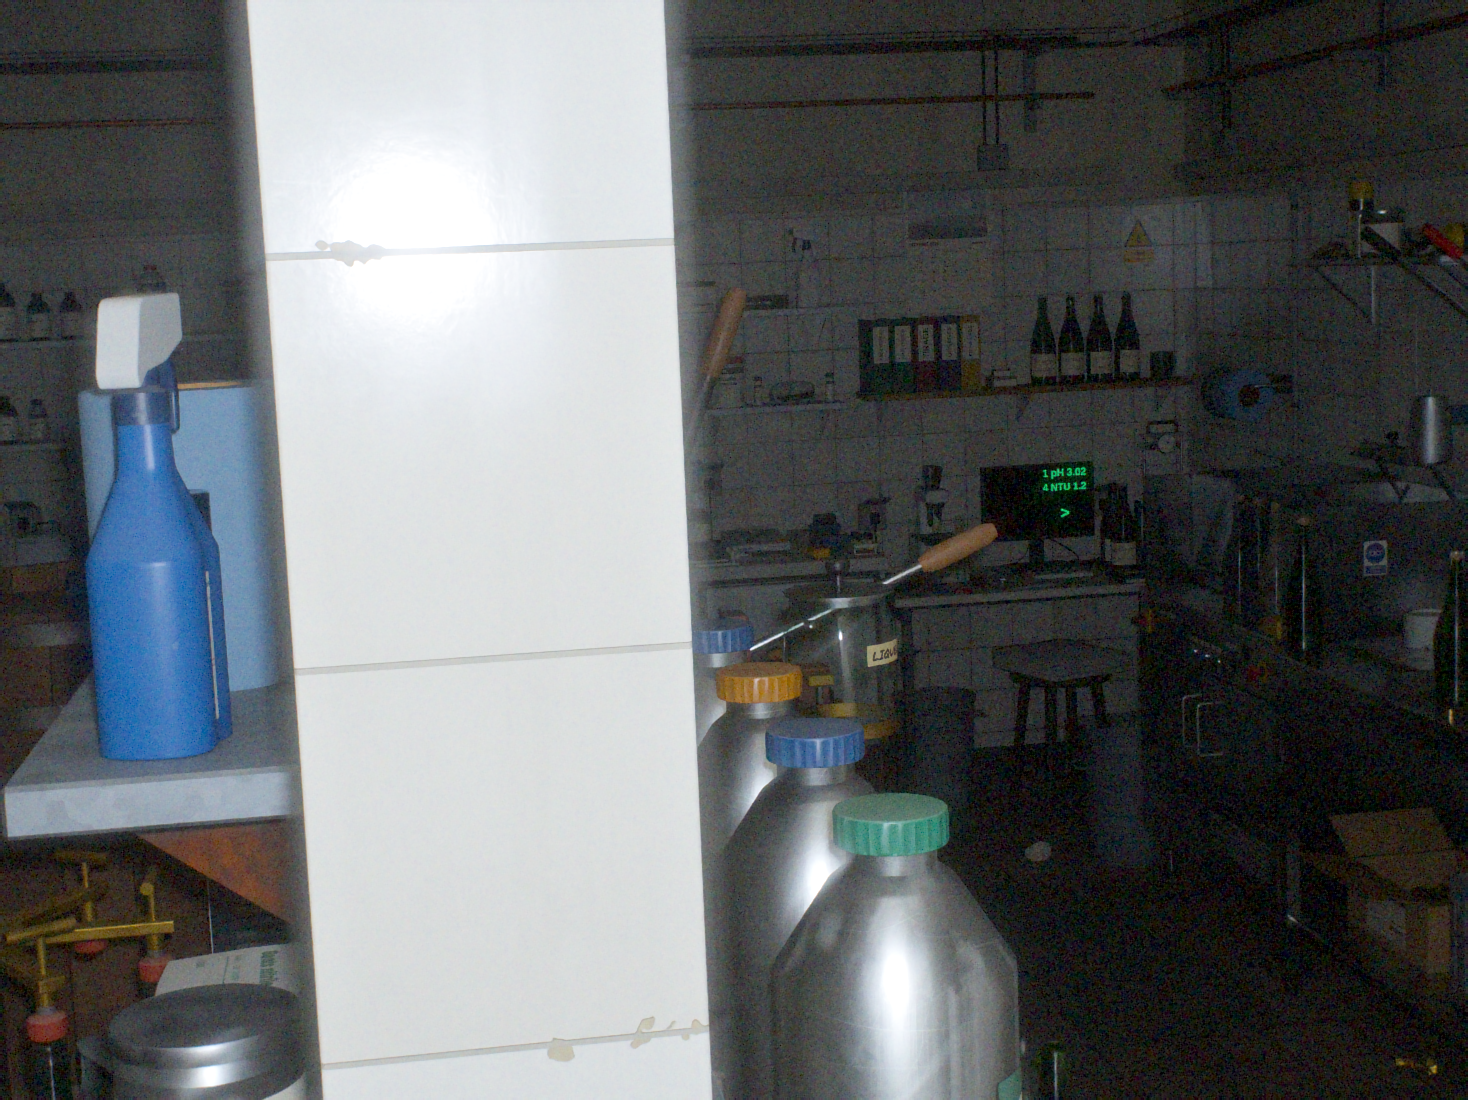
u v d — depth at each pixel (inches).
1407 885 202.69
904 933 36.92
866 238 284.88
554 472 31.35
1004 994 37.39
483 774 31.74
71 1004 108.04
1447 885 197.36
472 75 30.45
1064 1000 205.87
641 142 30.96
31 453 271.05
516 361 31.06
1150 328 292.78
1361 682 184.53
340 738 31.33
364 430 30.83
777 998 38.29
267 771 46.58
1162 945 220.93
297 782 46.68
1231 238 275.81
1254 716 211.42
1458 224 205.30
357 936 31.73
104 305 46.91
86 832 46.15
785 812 44.05
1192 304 290.49
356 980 31.81
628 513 31.60
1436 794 209.95
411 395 30.87
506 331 30.98
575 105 30.74
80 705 54.50
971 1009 36.77
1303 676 193.57
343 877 31.59
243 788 46.51
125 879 108.09
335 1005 31.81
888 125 283.63
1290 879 203.43
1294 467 242.14
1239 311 274.66
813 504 288.23
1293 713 201.37
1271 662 200.53
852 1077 36.78
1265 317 266.67
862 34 273.88
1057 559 294.76
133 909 108.30
